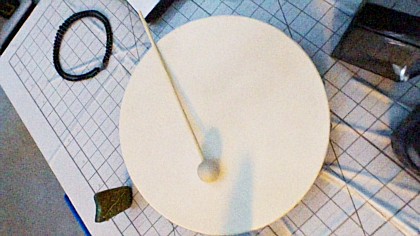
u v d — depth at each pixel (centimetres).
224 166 23.4
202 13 32.2
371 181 23.4
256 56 23.7
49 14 42.6
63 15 41.3
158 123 26.5
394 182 22.8
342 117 25.0
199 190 23.9
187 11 33.0
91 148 35.6
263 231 26.1
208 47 25.6
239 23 24.8
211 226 23.1
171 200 24.8
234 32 24.8
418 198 22.1
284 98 22.3
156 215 30.7
